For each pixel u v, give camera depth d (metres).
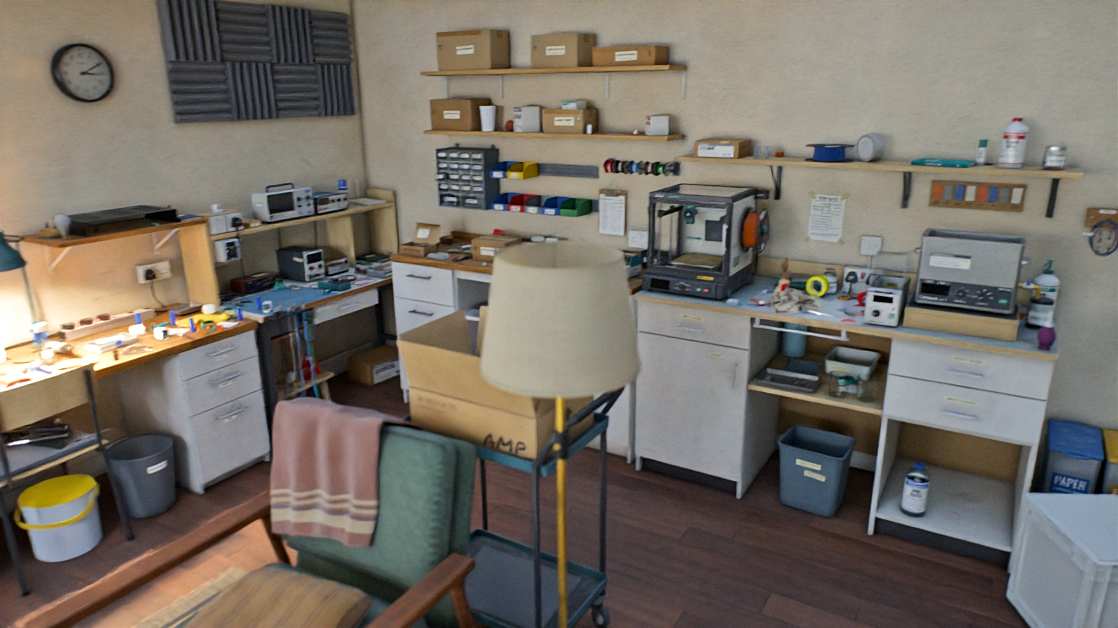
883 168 3.028
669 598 2.713
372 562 2.093
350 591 1.911
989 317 2.689
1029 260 2.667
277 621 1.794
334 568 2.288
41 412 2.734
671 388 3.378
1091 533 2.348
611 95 3.815
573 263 1.655
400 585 2.081
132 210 3.446
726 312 3.122
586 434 2.231
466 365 2.099
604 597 2.563
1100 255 2.858
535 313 1.406
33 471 2.764
